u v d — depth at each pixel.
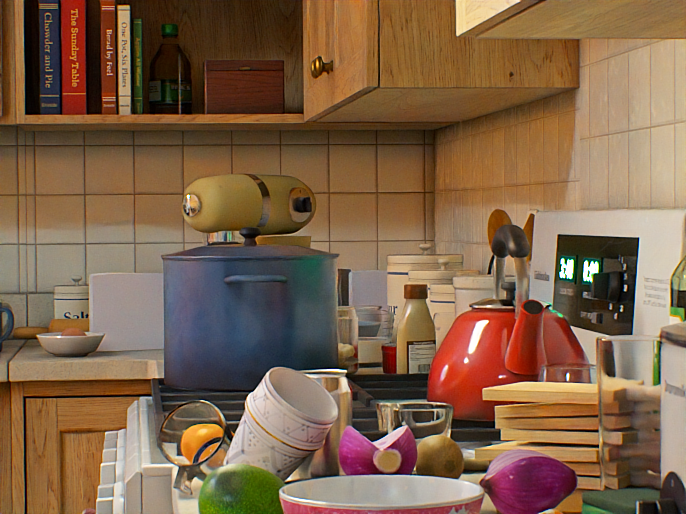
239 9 4.065
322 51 3.386
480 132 3.573
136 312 3.677
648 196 2.413
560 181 2.909
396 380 2.729
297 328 2.486
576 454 1.739
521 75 2.767
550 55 2.771
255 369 2.468
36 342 3.937
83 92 3.760
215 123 3.768
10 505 3.478
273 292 2.470
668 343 1.288
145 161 4.066
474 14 1.877
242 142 4.088
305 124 3.839
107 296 3.653
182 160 4.075
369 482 1.413
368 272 3.686
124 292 3.666
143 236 4.071
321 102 3.405
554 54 2.771
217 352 2.473
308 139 4.104
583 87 2.754
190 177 4.078
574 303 2.479
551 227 2.652
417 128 4.059
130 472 1.996
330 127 3.980
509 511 1.579
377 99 3.024
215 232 3.556
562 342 2.127
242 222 3.565
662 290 2.080
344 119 3.650
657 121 2.368
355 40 2.920
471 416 2.102
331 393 1.768
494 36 1.964
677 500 1.268
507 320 2.121
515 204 3.253
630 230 2.230
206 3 4.057
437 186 4.085
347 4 2.987
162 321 3.699
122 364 3.444
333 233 4.116
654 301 2.109
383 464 1.626
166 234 4.076
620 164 2.550
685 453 1.254
